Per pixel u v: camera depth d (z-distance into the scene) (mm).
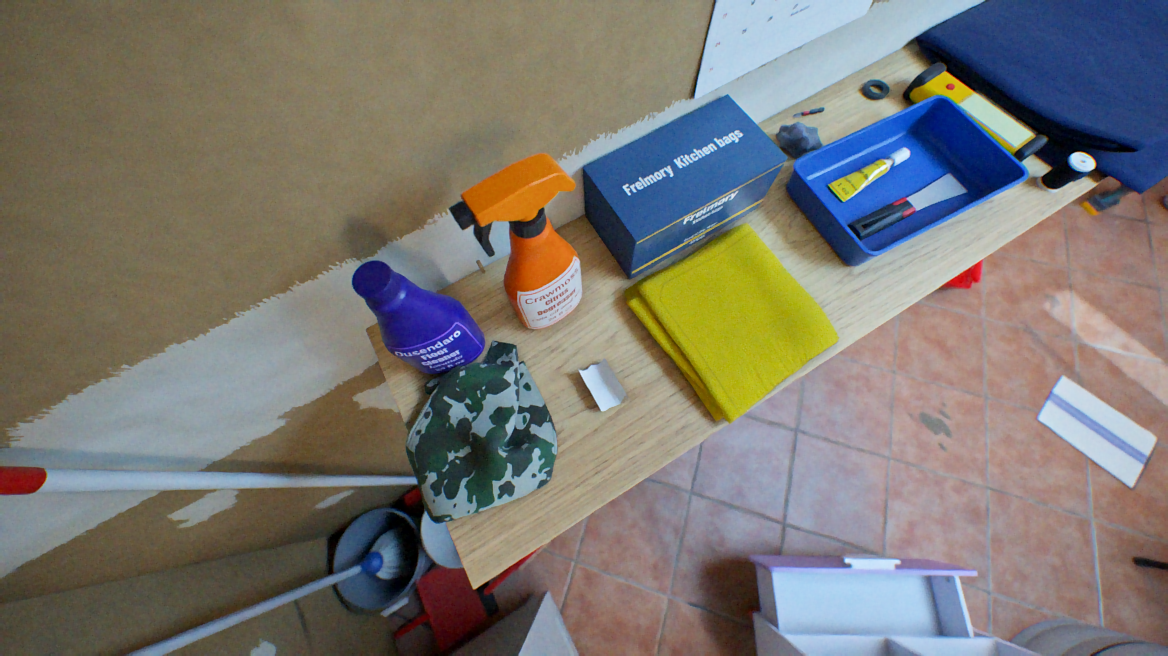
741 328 512
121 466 522
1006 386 1711
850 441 1657
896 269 554
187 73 248
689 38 433
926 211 581
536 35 343
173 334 398
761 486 1611
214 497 730
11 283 291
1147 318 1789
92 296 328
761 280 531
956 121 589
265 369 514
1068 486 1575
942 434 1655
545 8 329
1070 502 1556
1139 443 1610
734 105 532
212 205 319
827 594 1319
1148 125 559
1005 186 535
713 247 549
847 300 542
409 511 1623
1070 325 1790
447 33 306
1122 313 1801
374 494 1294
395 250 462
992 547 1514
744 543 1546
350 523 1448
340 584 1325
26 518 509
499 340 539
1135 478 1567
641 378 515
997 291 1855
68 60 219
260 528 994
